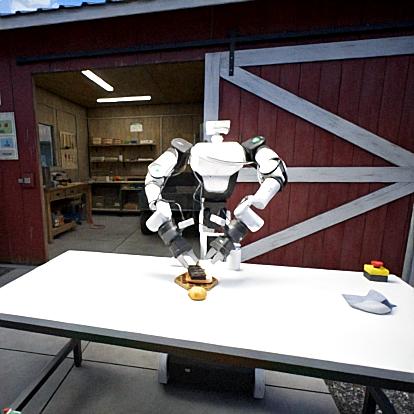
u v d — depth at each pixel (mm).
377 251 2871
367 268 1309
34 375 1816
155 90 5780
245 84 2811
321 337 880
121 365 1907
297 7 2660
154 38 2959
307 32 2630
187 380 1657
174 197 4725
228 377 1598
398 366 753
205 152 1544
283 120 2822
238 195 3041
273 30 2733
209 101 2906
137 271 1431
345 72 2644
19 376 1808
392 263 2863
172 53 2951
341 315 1005
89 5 2668
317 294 1165
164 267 1482
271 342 858
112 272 1421
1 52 3319
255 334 899
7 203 3679
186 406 1574
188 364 1639
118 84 5315
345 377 786
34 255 3744
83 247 4582
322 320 974
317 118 2741
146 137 7299
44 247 3691
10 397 1646
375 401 1441
